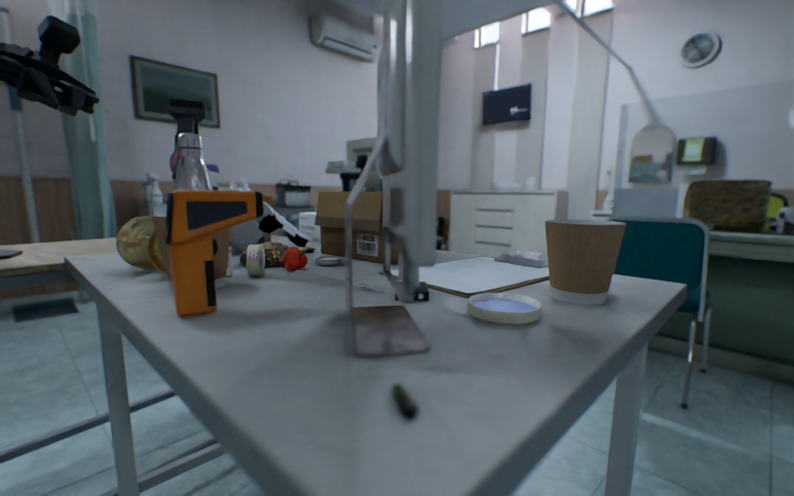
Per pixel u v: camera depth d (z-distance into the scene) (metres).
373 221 0.784
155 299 0.518
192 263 0.444
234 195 0.455
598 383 0.328
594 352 0.361
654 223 1.652
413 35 0.300
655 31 4.021
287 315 0.458
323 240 0.924
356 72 4.892
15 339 2.341
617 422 0.683
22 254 0.958
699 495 1.182
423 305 0.507
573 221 0.584
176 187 0.757
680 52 3.864
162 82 3.391
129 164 3.293
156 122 3.400
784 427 1.542
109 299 0.518
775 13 3.409
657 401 1.726
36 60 0.668
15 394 1.712
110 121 3.168
